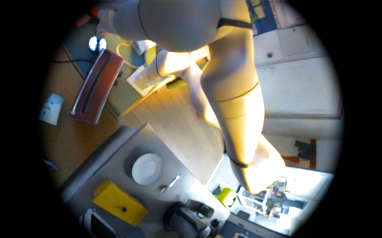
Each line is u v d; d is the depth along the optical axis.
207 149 2.236
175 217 0.533
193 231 0.452
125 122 1.238
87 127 0.457
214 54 0.145
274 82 1.716
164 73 0.396
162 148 0.553
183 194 0.650
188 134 1.889
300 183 2.747
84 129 0.448
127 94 0.579
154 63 0.423
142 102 1.366
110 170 0.395
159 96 1.519
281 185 3.380
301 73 1.372
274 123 2.147
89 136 0.463
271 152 0.228
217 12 0.079
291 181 2.939
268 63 1.583
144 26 0.115
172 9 0.069
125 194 0.378
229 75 0.112
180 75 0.432
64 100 0.386
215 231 0.729
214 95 0.131
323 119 1.479
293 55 1.258
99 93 0.363
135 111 1.312
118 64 0.400
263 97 2.010
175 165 0.607
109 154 0.448
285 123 1.992
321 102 1.401
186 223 0.493
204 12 0.072
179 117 1.756
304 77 1.376
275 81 1.696
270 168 0.216
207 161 2.252
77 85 0.418
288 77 1.529
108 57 0.340
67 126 0.398
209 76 0.123
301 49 1.097
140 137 0.479
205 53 0.992
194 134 1.982
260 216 5.750
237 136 0.158
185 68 0.405
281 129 2.128
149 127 0.506
